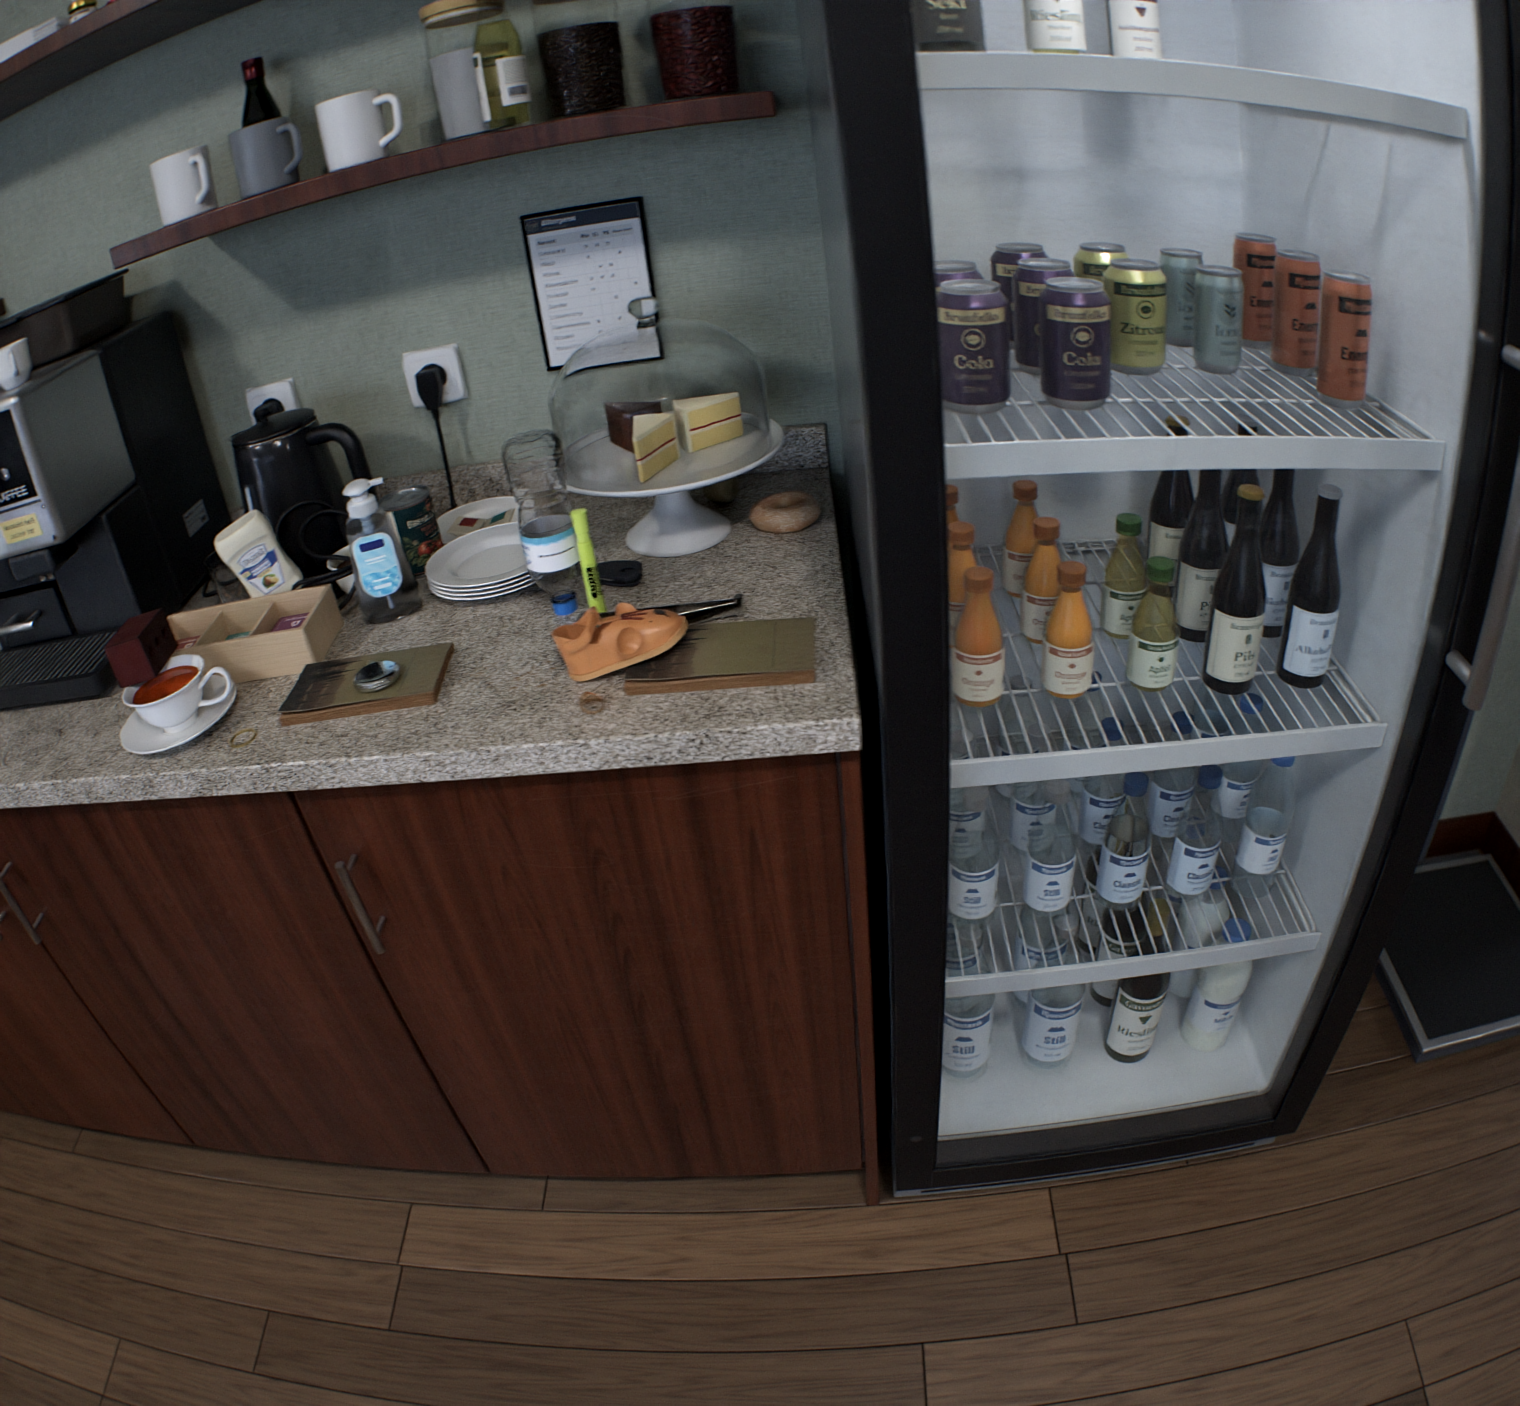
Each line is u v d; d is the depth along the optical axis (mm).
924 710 848
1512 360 614
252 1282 1331
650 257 1221
